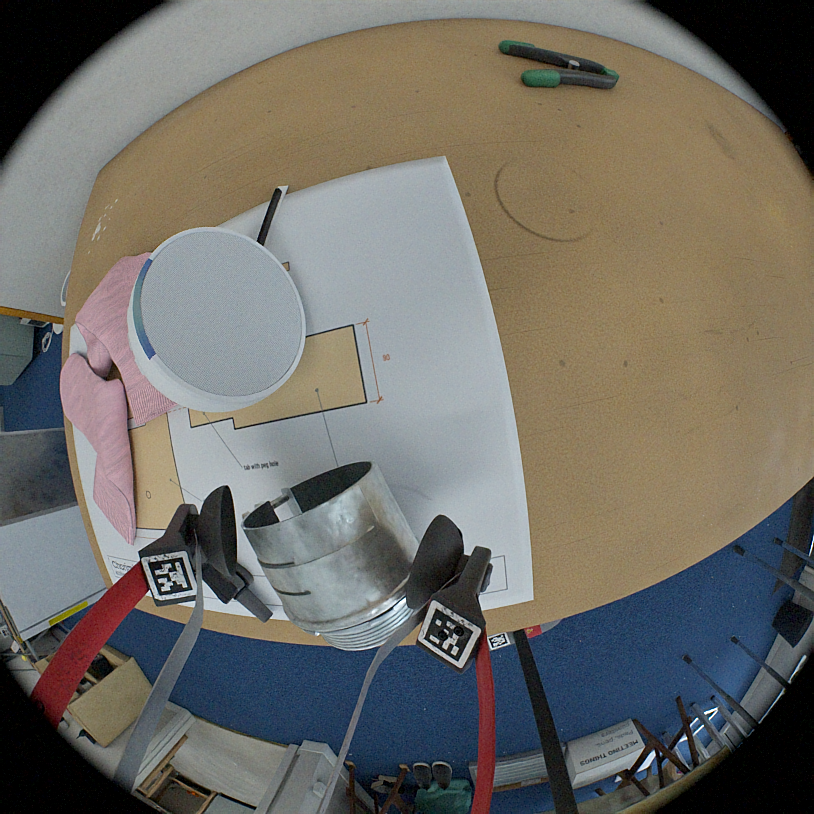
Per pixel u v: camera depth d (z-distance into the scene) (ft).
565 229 0.540
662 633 2.761
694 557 0.514
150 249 0.654
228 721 3.625
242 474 0.623
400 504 0.588
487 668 0.204
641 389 0.532
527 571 0.563
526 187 0.546
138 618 3.734
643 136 0.493
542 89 0.522
